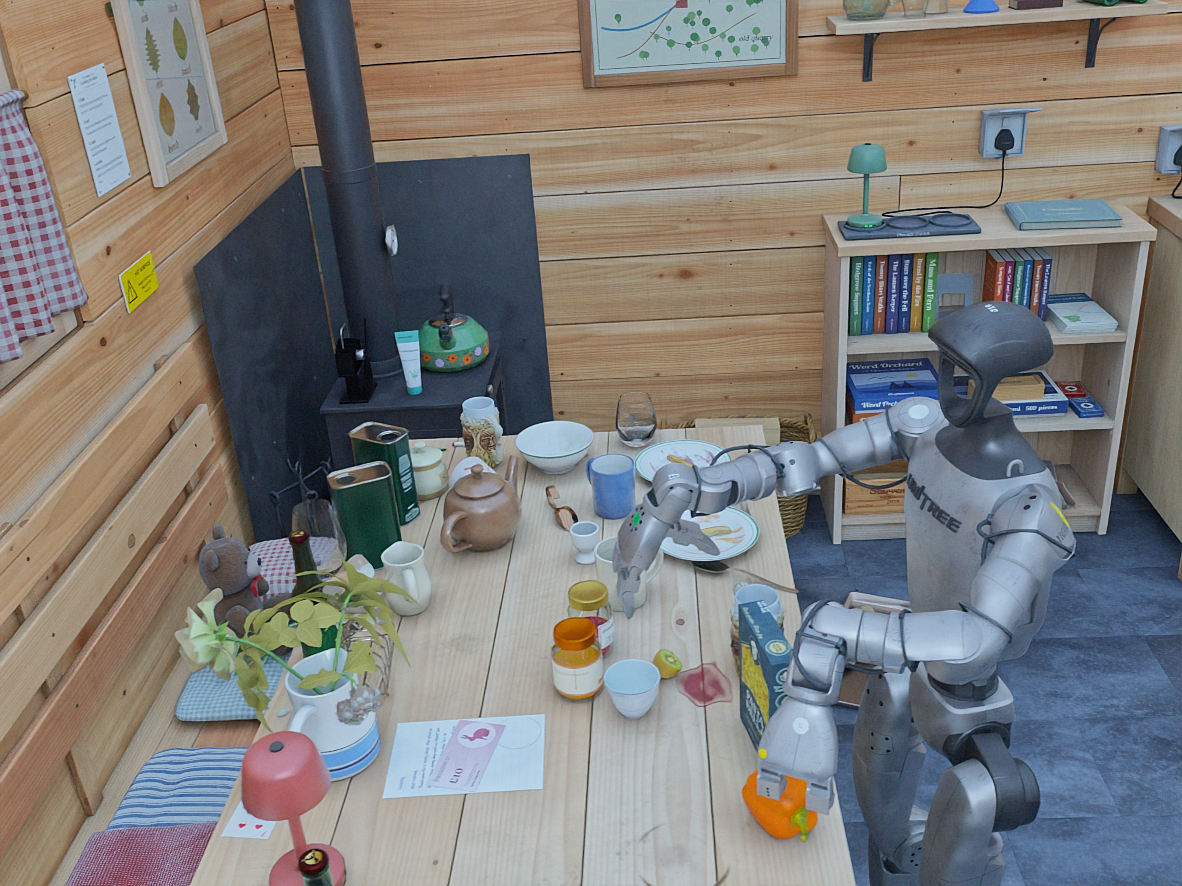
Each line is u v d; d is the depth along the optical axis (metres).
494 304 3.379
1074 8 2.840
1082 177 3.179
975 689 1.597
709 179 3.224
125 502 2.101
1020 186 3.197
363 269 2.852
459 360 2.961
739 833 1.440
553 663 1.674
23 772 1.728
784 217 3.264
